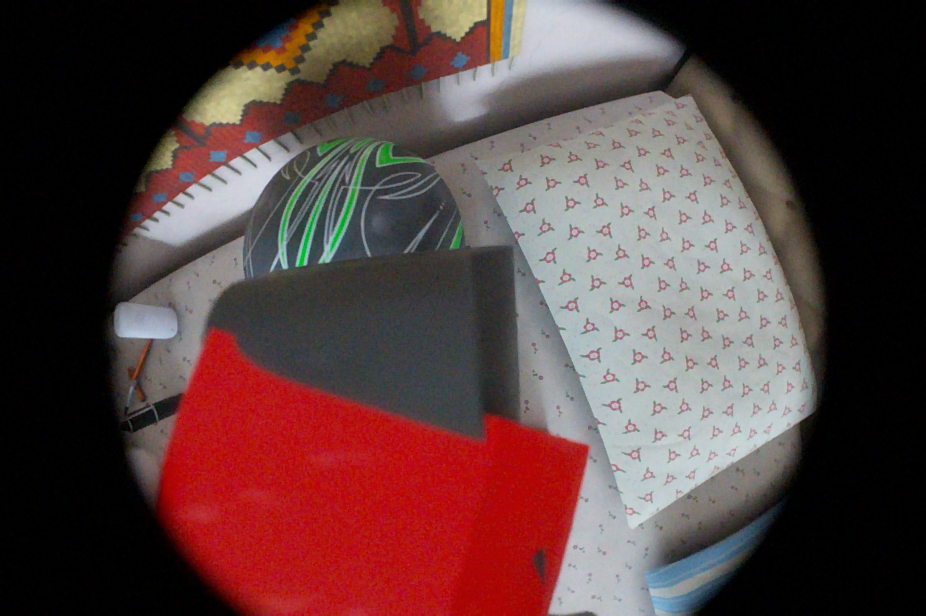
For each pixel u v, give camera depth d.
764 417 0.412
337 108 0.415
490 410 0.062
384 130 0.506
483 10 0.335
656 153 0.420
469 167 0.527
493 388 0.062
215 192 0.474
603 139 0.435
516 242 0.522
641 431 0.412
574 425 0.506
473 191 0.526
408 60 0.379
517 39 0.400
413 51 0.368
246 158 0.438
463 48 0.388
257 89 0.329
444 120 0.535
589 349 0.429
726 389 0.401
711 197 0.410
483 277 0.055
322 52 0.320
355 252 0.260
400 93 0.440
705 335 0.411
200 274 0.526
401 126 0.512
